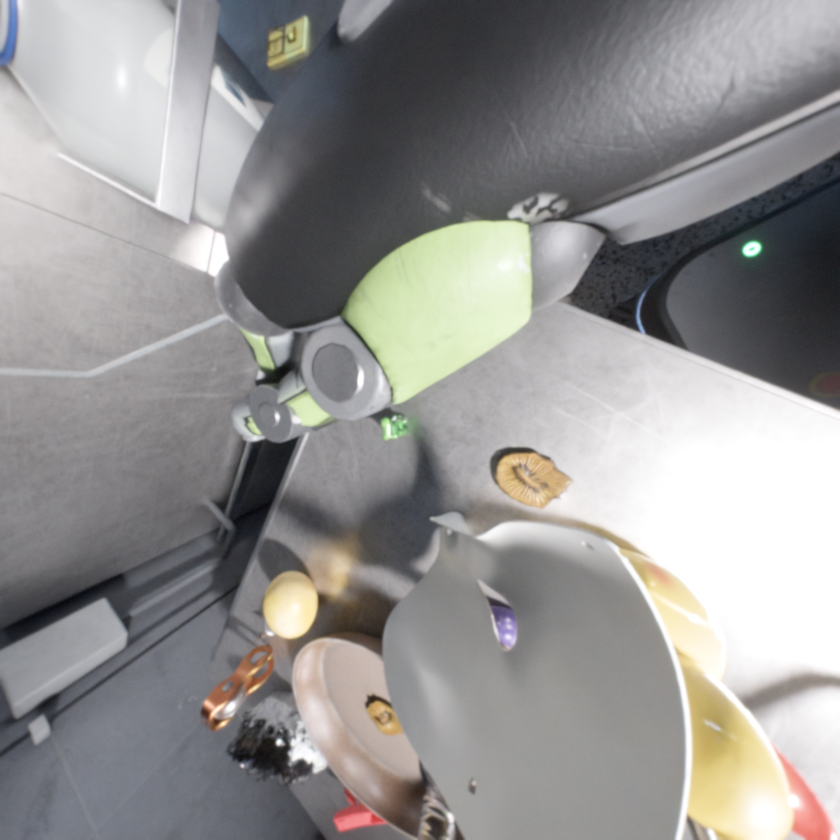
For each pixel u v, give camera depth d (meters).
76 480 0.389
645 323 0.546
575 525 0.158
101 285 0.296
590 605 0.101
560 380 0.150
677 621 0.115
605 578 0.086
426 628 0.179
